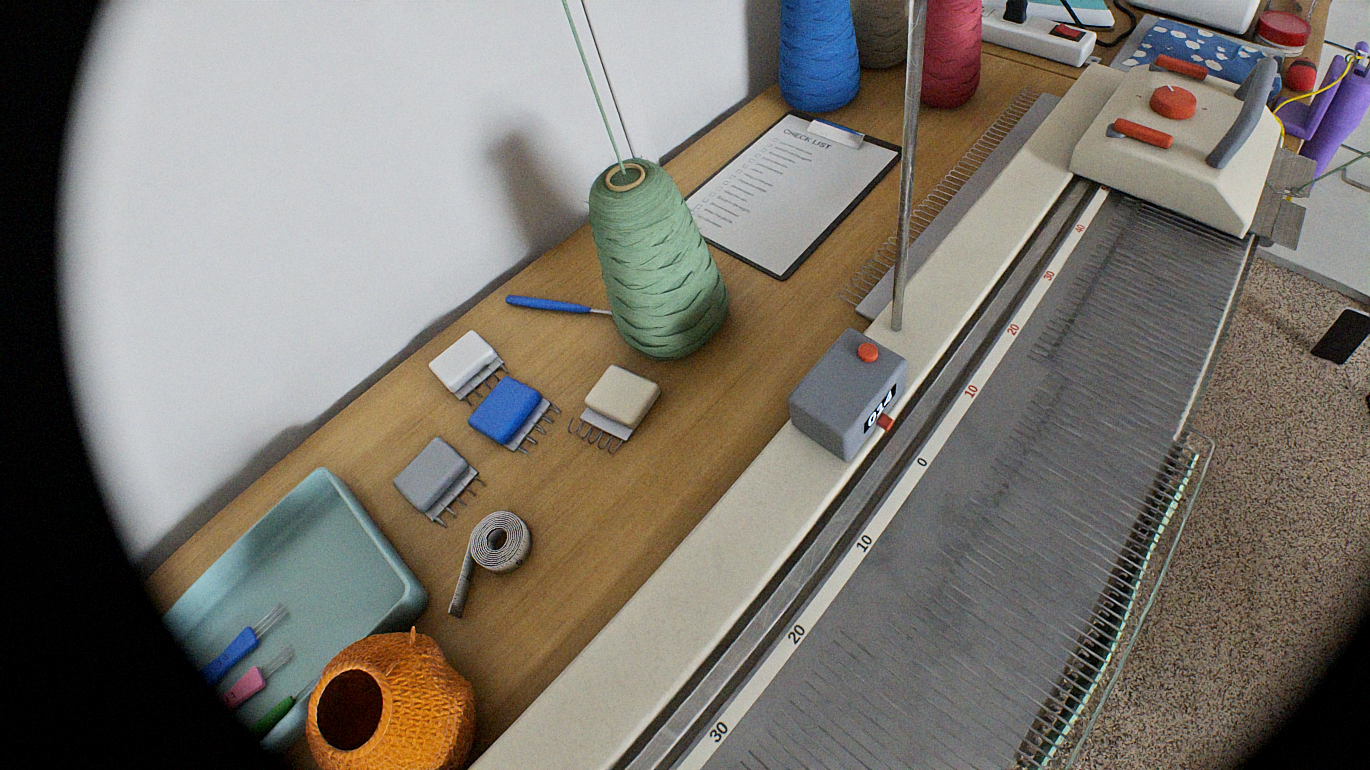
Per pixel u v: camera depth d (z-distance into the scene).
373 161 0.476
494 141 0.555
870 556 0.356
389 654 0.315
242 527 0.444
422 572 0.412
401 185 0.503
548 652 0.370
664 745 0.293
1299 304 1.306
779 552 0.355
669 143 0.731
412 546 0.426
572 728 0.299
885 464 0.388
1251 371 1.212
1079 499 0.362
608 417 0.481
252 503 0.459
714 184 0.670
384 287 0.528
